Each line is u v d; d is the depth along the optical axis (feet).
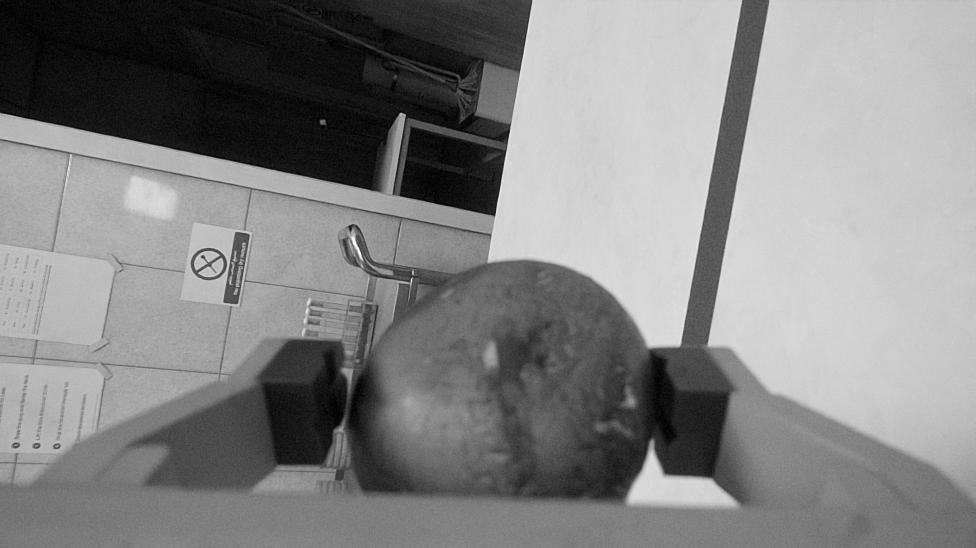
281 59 14.515
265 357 0.286
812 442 0.220
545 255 1.441
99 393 3.958
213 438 0.245
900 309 0.561
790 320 0.686
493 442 0.235
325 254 4.454
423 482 0.247
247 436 0.262
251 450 0.266
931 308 0.534
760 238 0.753
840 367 0.613
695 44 0.967
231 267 4.216
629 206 1.087
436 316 0.294
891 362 0.561
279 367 0.277
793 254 0.697
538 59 1.744
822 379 0.631
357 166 14.848
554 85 1.576
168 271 4.076
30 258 3.781
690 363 0.280
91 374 3.935
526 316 0.264
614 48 1.258
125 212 3.965
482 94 8.983
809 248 0.676
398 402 0.269
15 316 3.768
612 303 0.286
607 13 1.323
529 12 6.875
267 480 4.382
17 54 11.917
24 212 3.762
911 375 0.541
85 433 3.940
